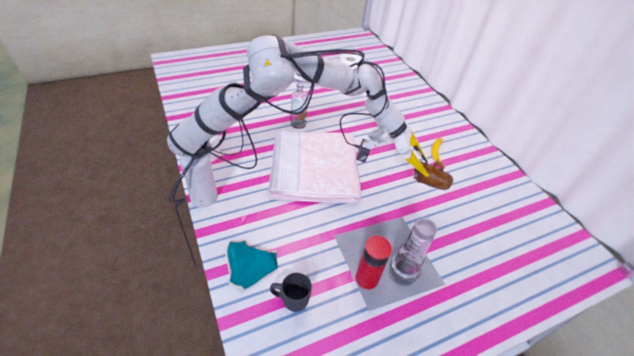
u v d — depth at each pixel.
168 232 2.172
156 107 2.970
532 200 1.396
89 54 3.075
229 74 1.837
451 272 1.156
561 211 1.368
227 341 0.965
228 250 1.137
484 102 1.614
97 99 2.984
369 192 1.363
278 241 1.188
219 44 3.463
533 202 1.389
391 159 1.495
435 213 1.317
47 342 1.714
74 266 1.982
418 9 1.845
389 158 1.498
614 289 1.158
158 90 3.129
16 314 1.790
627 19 1.059
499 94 1.540
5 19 2.684
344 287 1.095
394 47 2.109
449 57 1.735
